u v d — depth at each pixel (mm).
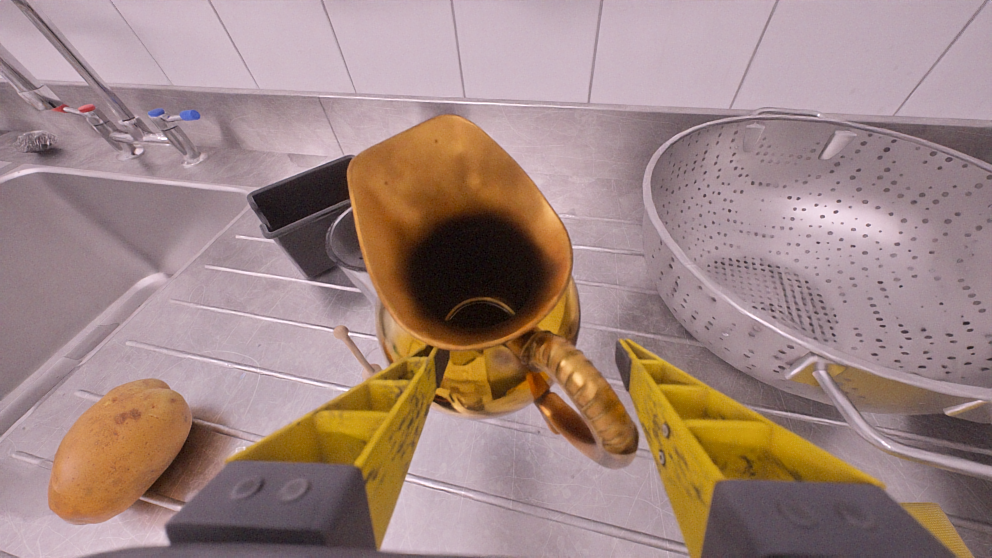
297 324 434
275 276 489
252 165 692
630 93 510
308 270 472
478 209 143
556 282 125
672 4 424
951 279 336
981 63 404
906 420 328
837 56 428
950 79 421
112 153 756
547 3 450
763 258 439
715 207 451
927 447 313
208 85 659
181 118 626
